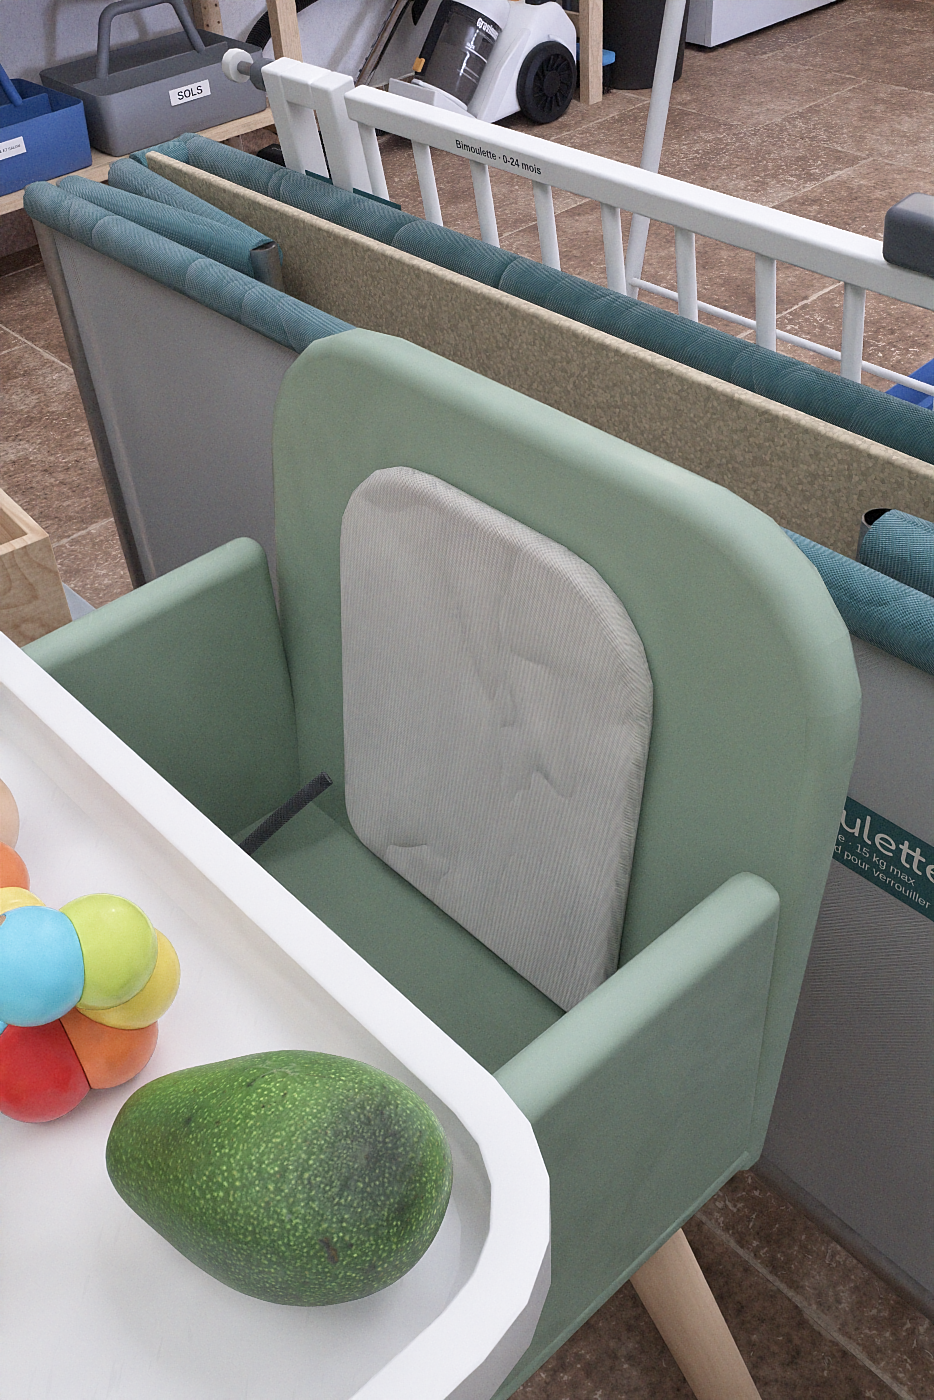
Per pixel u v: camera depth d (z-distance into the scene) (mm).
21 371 2312
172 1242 310
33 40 2560
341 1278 291
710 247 2521
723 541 422
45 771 474
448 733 557
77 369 1197
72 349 1185
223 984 399
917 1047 771
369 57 2927
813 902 467
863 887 743
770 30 3530
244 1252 292
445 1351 295
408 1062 352
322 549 600
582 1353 1018
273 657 646
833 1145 889
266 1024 387
